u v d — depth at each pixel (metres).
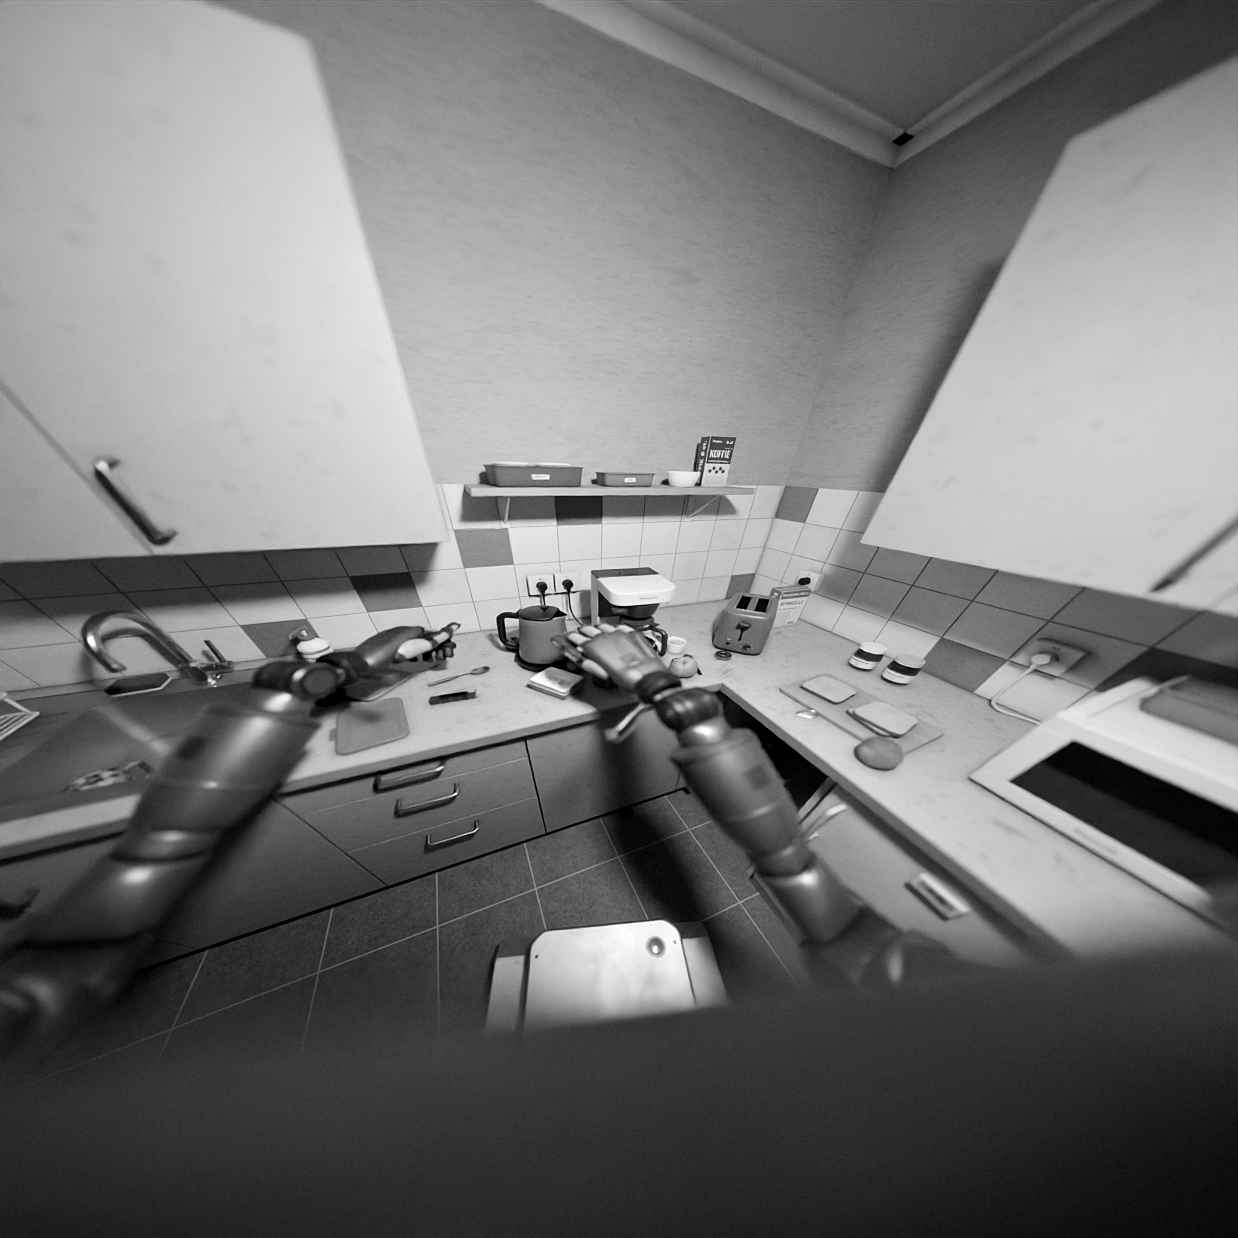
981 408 0.596
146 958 0.898
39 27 0.325
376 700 0.895
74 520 0.529
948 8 0.595
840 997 0.051
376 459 0.611
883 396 1.004
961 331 0.834
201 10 0.345
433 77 0.581
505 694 0.931
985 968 0.056
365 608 1.080
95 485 0.514
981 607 0.923
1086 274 0.476
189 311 0.450
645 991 0.054
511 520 1.068
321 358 0.515
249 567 0.907
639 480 0.999
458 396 0.847
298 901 0.982
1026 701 0.891
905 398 0.961
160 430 0.503
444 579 1.108
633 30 0.616
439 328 0.764
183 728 0.958
